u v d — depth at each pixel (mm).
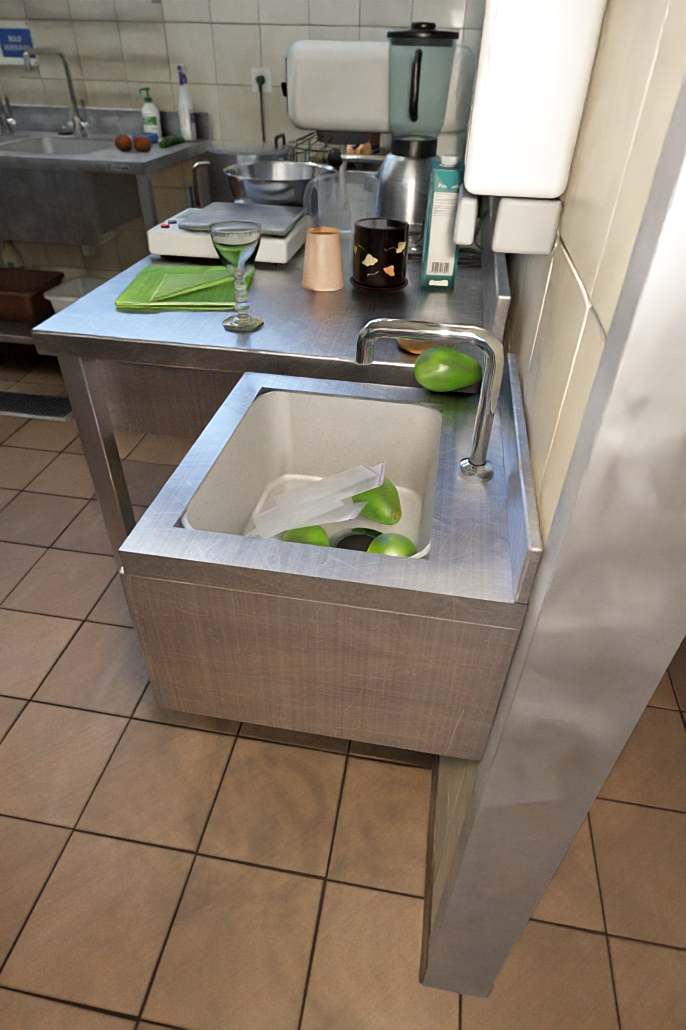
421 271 1119
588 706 507
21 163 2201
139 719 1394
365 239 987
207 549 540
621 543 401
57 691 1445
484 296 983
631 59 393
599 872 1152
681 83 293
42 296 2803
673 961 1041
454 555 540
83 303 978
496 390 580
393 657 562
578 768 562
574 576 425
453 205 990
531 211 569
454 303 1015
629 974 1025
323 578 515
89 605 1669
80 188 2235
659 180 302
